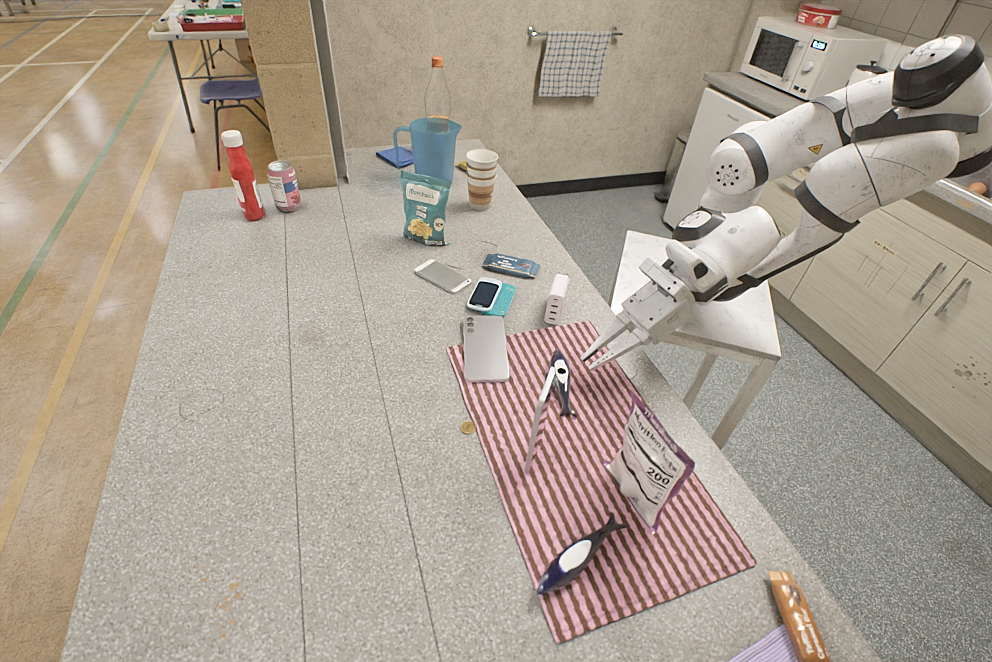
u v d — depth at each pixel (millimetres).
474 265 1119
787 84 2335
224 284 1015
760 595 614
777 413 2026
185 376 826
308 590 589
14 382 1906
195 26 3278
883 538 1636
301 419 775
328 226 1207
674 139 3401
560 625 573
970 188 1869
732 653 564
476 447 756
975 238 1612
